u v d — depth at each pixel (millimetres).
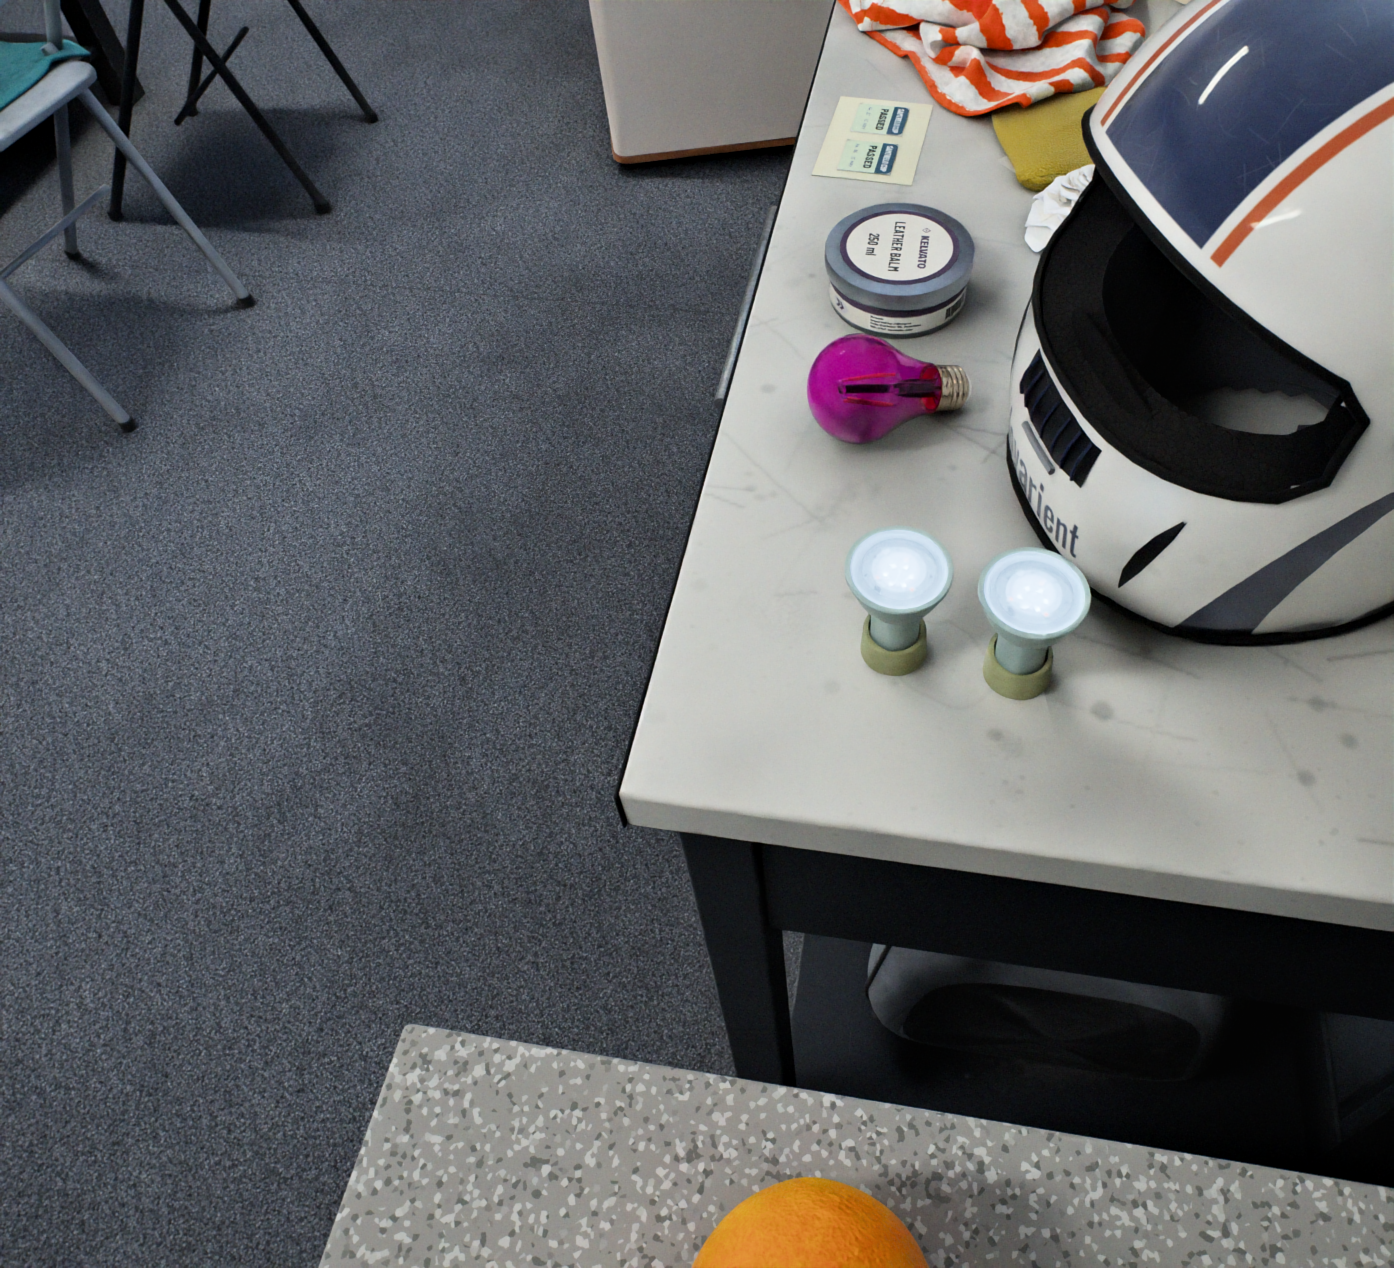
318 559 1730
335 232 2270
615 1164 362
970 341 683
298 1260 1147
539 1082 378
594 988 1308
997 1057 1070
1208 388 645
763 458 627
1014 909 560
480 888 1389
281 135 2509
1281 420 632
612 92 2219
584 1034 1276
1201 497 461
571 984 1312
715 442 640
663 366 1983
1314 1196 350
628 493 1795
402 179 2382
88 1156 1215
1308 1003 591
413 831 1440
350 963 1336
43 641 1650
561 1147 365
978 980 906
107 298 2158
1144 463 469
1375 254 379
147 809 1473
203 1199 1185
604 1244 348
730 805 495
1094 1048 962
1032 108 816
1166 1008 887
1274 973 568
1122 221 551
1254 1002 1094
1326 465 435
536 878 1395
